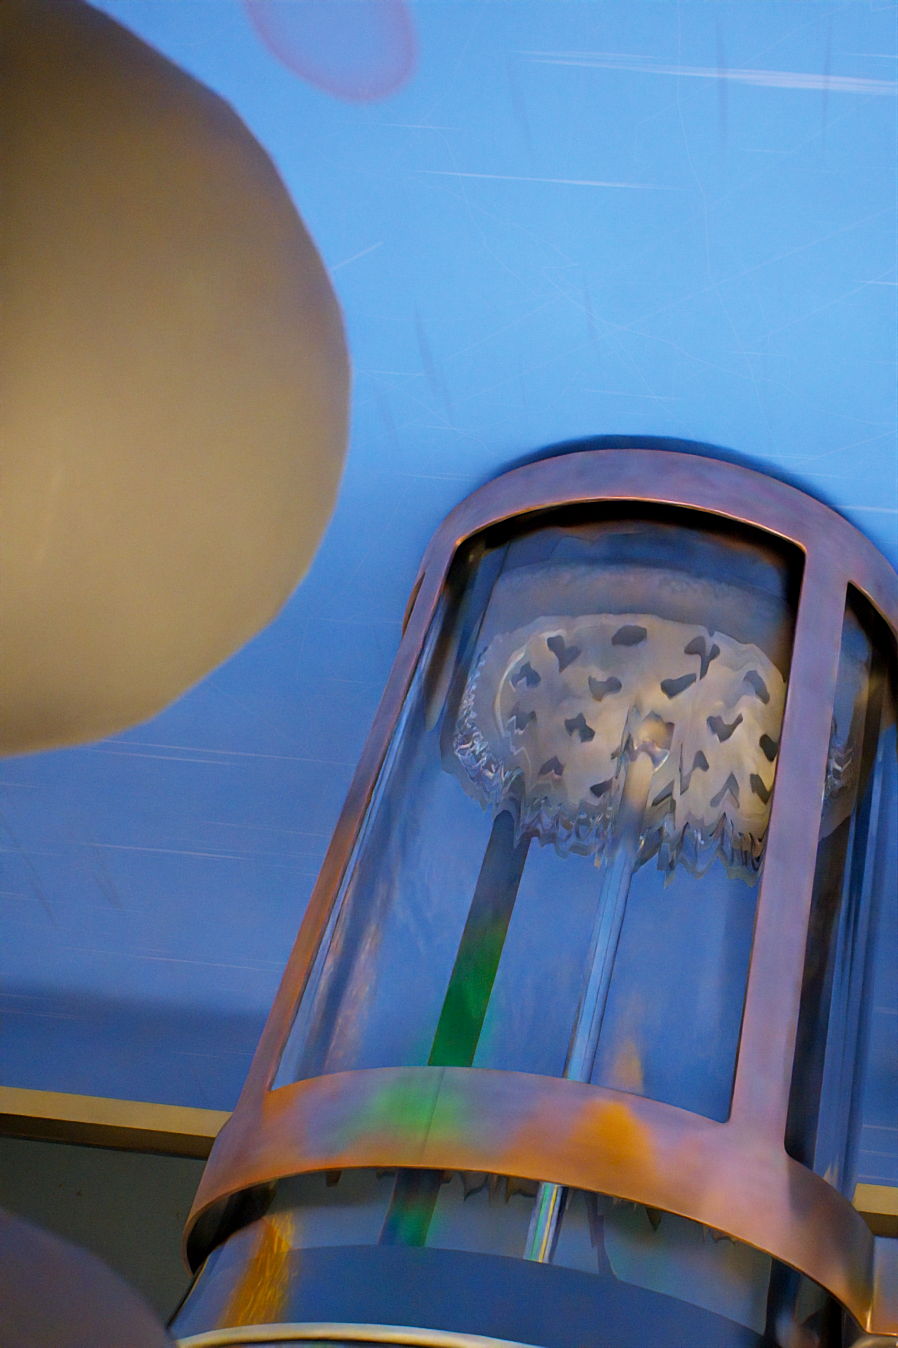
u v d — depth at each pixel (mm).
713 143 258
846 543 304
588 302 283
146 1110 549
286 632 357
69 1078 534
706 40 245
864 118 252
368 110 261
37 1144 629
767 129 255
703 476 297
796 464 304
